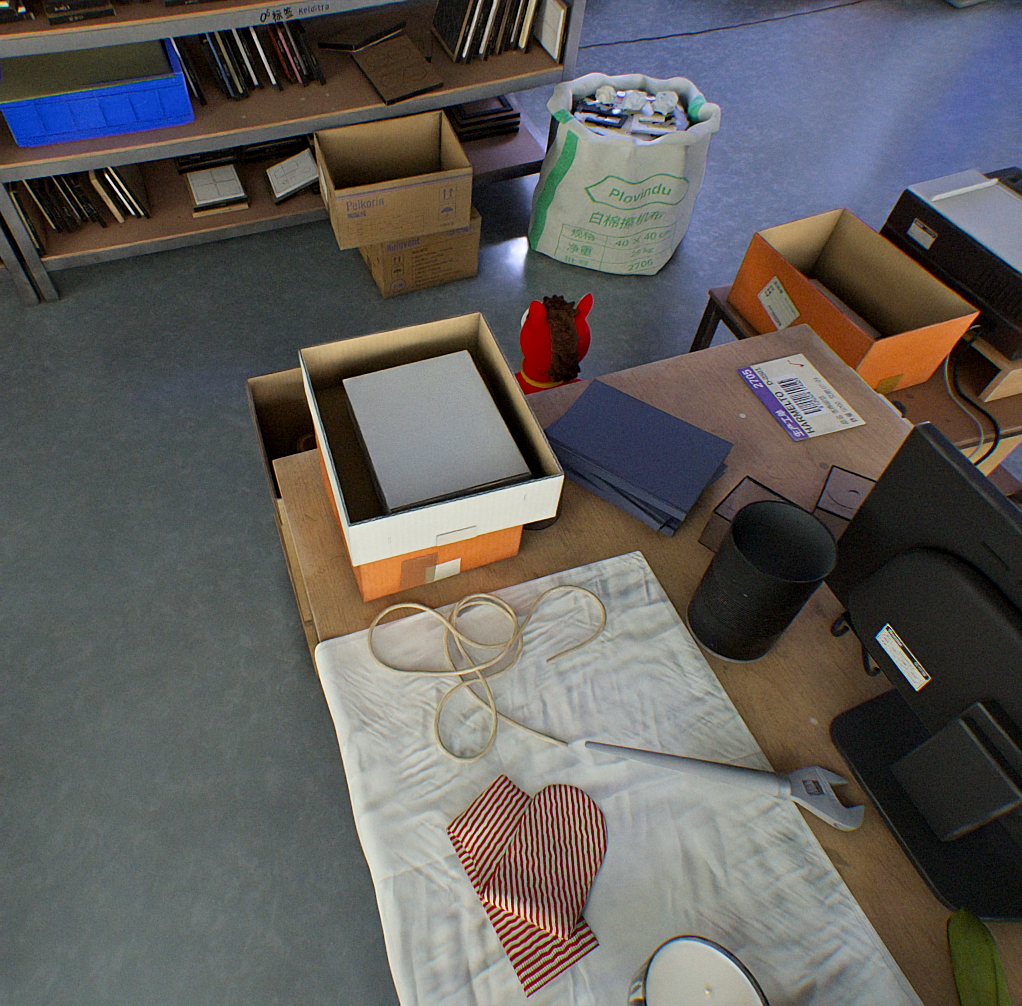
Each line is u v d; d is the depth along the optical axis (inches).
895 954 32.78
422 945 32.76
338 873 65.30
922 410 66.86
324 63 107.84
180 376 99.67
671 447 45.22
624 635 40.47
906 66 137.81
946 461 31.29
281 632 77.90
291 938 62.90
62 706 74.30
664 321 103.53
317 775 69.75
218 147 99.41
